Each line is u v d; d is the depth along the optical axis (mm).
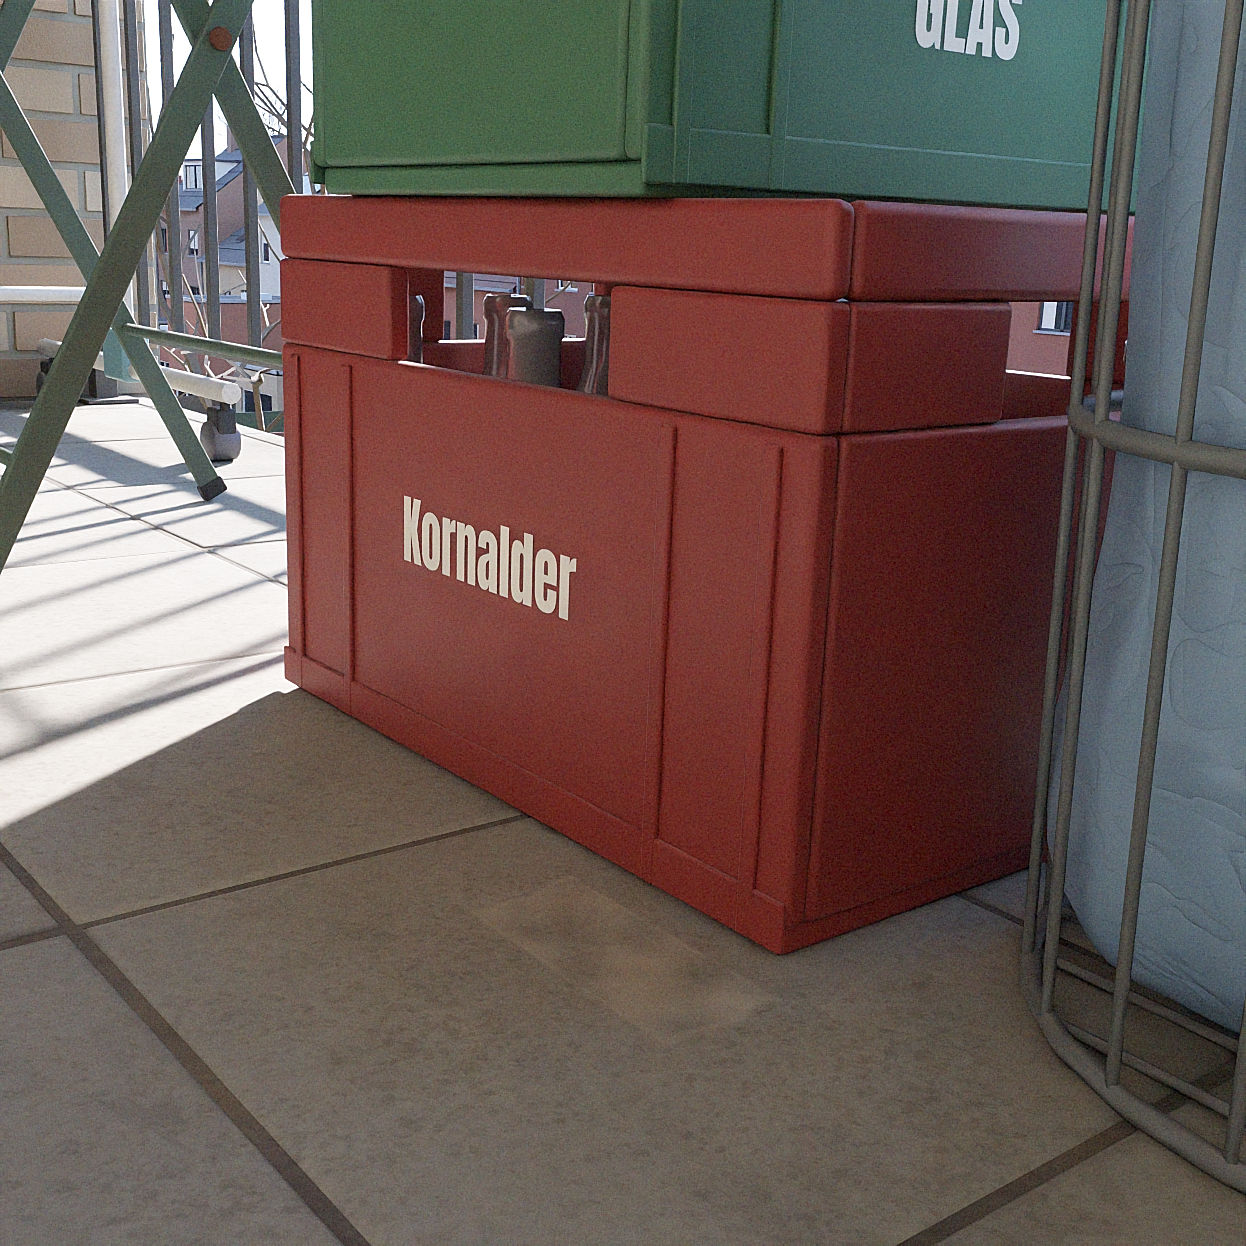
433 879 598
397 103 641
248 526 1274
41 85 1990
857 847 549
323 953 534
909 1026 500
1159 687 419
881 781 549
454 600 685
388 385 708
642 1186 411
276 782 695
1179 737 431
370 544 742
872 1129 441
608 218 561
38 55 1980
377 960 531
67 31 1995
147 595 1029
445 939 548
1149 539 442
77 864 600
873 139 585
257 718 783
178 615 981
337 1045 475
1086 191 670
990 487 550
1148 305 443
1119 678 457
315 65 693
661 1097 453
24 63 1976
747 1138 434
